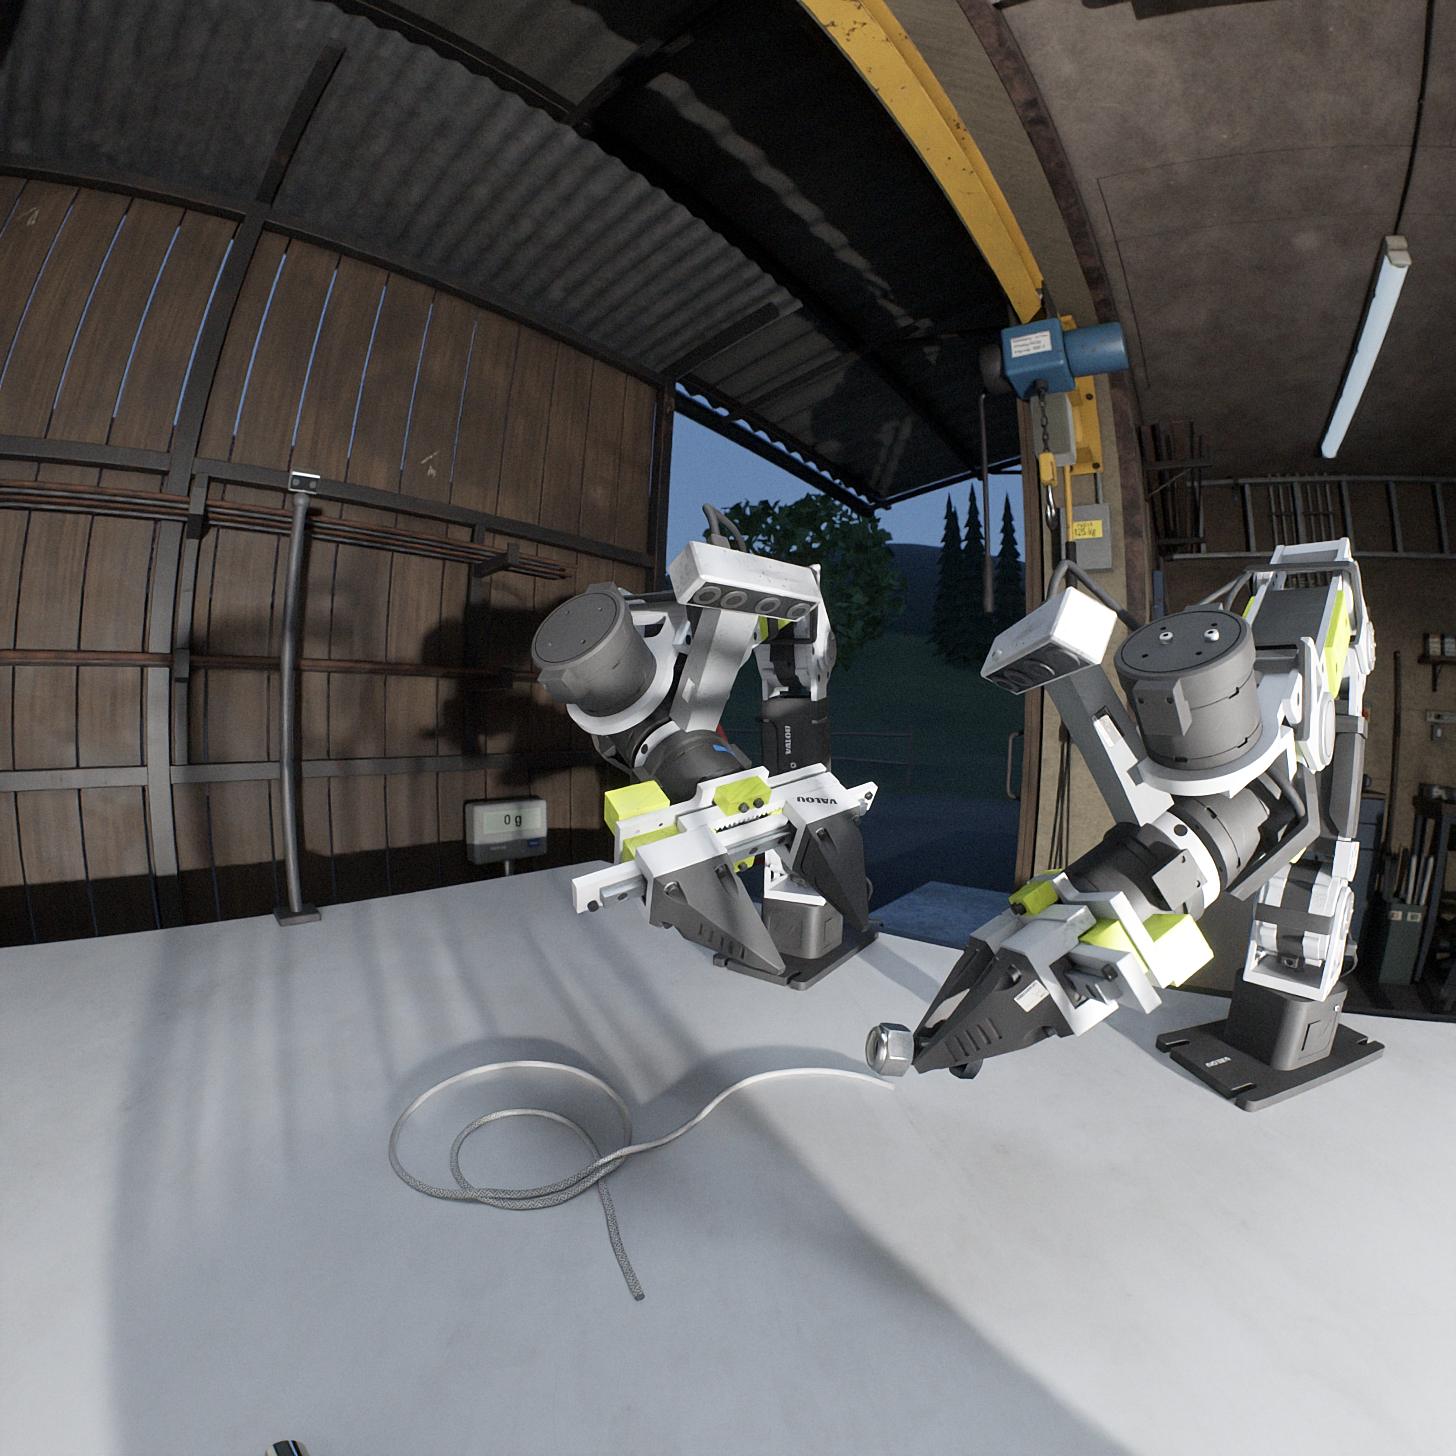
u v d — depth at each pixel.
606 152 1.319
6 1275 0.098
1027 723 1.767
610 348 1.724
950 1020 0.241
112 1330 0.113
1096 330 1.012
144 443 0.815
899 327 2.421
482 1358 0.182
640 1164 0.341
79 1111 0.238
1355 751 0.354
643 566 1.947
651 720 0.377
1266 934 0.395
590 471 1.777
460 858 1.529
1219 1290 0.198
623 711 0.350
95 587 0.788
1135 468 1.504
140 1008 0.393
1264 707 0.227
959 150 0.696
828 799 0.354
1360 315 1.192
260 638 1.092
